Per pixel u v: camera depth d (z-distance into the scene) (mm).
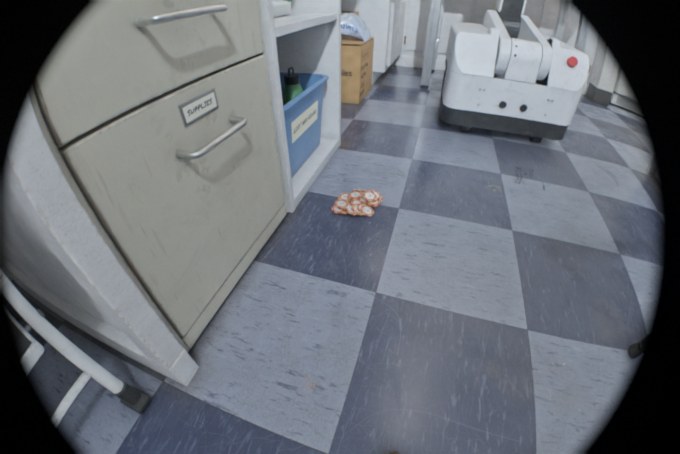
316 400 451
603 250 677
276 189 692
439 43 1946
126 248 338
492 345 510
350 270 651
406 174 951
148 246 370
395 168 981
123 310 322
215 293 548
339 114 1028
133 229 342
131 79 293
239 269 612
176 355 428
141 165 334
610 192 875
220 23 396
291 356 506
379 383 469
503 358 490
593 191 878
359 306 580
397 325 548
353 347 517
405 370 484
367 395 455
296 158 872
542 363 477
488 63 988
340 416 432
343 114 1364
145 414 427
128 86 292
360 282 625
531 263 653
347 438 409
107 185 297
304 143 902
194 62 372
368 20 1490
